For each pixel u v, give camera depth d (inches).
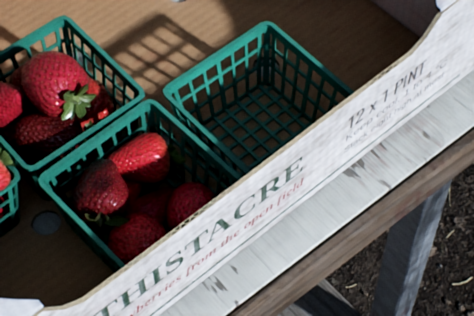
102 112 30.33
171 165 29.67
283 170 27.56
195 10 34.21
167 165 29.06
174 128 28.90
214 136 31.34
